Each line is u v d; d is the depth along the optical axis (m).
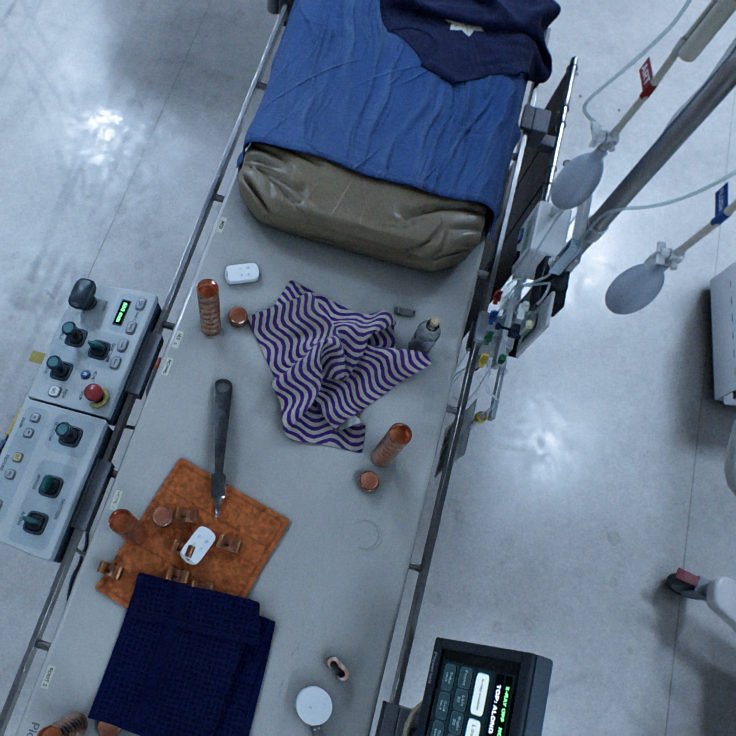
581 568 1.802
